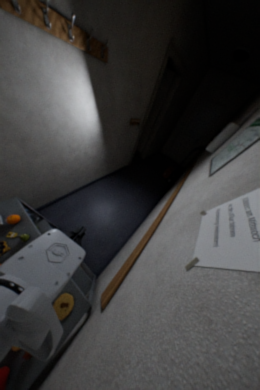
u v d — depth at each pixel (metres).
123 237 1.487
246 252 0.132
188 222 0.350
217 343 0.092
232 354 0.080
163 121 2.355
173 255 0.276
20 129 0.679
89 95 0.857
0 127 0.599
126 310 0.252
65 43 0.556
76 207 1.545
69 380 0.209
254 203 0.177
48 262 0.137
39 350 0.075
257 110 0.680
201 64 1.805
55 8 0.453
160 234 0.505
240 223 0.173
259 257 0.116
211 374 0.081
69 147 1.072
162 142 3.462
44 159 0.955
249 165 0.280
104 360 0.181
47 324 0.080
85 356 0.232
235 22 1.011
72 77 0.691
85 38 0.589
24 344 0.076
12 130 0.651
